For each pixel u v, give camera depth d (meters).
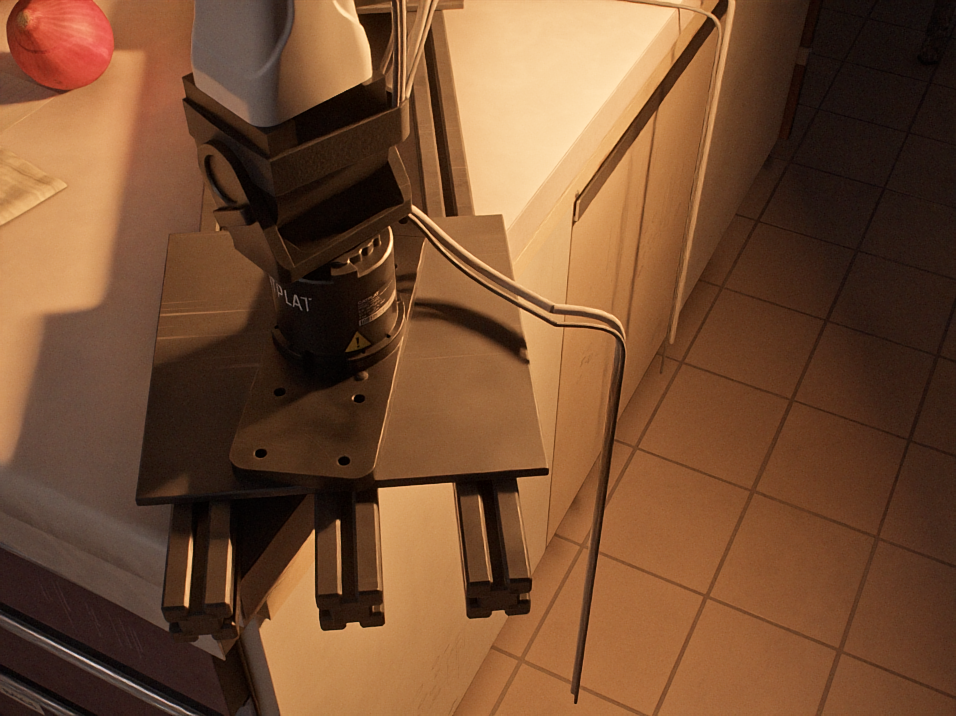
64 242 0.723
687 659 1.535
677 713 1.483
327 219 0.556
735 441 1.794
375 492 0.551
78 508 0.585
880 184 2.237
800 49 1.808
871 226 2.150
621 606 1.591
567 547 1.658
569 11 0.915
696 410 1.837
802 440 1.795
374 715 0.966
